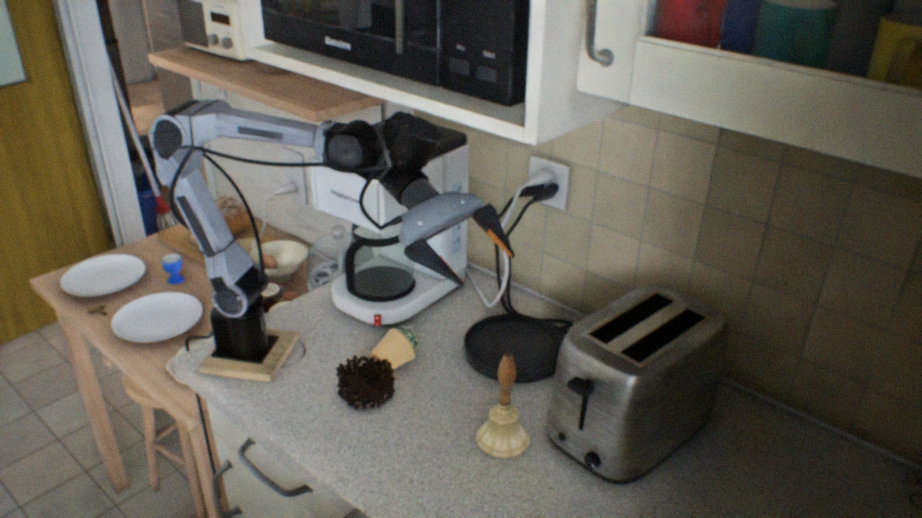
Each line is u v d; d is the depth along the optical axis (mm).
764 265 1126
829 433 1139
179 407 1424
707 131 1109
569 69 838
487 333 1336
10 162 2606
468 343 1304
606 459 1022
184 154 1104
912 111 632
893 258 992
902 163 652
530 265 1465
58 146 2720
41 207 2746
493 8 818
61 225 2830
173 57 1709
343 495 1021
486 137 1418
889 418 1078
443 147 1300
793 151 1032
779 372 1175
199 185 1146
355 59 1007
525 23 823
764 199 1087
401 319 1375
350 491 1027
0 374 2657
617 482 1033
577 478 1054
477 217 1018
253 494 1372
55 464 2277
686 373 1010
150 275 1854
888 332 1033
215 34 1670
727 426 1152
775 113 713
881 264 1006
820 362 1121
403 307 1367
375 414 1166
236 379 1236
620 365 976
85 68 2700
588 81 843
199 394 1254
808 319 1109
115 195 2962
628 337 1030
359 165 1025
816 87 678
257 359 1253
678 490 1036
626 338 1028
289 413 1165
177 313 1696
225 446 1378
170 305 1722
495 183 1447
